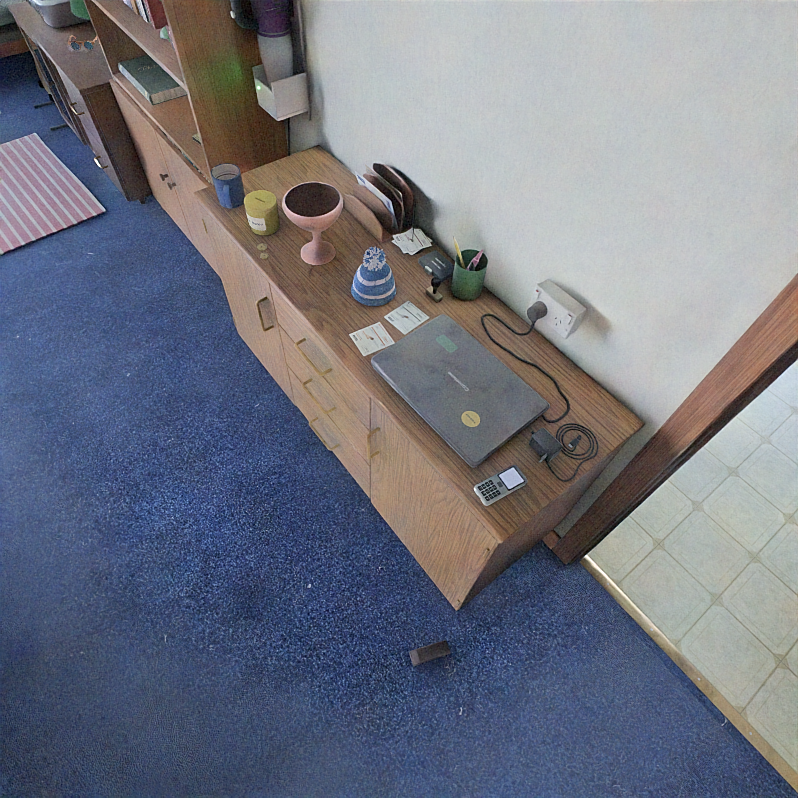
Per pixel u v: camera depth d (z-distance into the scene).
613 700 1.576
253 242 1.449
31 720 1.493
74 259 2.511
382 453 1.349
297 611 1.680
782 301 0.809
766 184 0.763
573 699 1.573
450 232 1.414
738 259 0.847
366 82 1.383
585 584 1.761
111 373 2.158
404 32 1.186
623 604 1.727
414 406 1.148
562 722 1.540
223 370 2.187
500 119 1.091
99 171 2.892
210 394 2.120
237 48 1.566
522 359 1.251
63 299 2.369
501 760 1.483
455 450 1.101
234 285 1.727
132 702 1.526
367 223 1.476
